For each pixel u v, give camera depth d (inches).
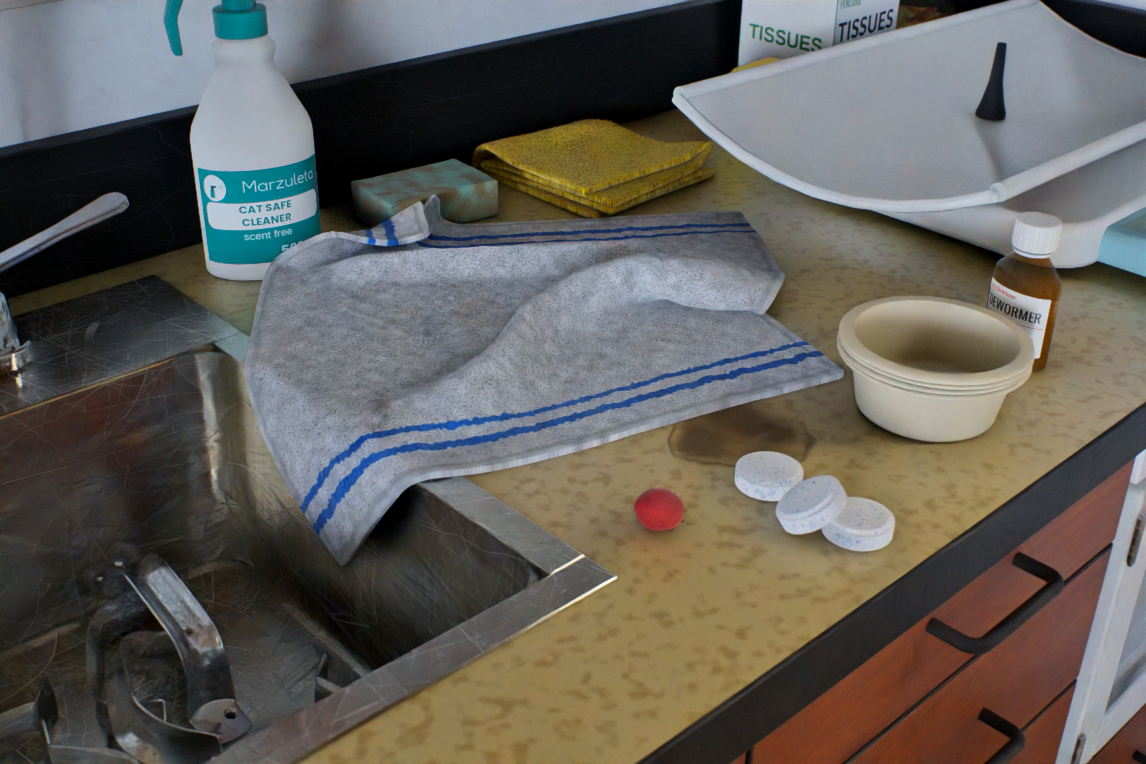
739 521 26.39
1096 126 40.94
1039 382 31.74
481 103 43.94
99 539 32.35
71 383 30.81
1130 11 50.18
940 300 31.17
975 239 38.26
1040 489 27.98
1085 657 40.17
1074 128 41.27
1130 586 39.27
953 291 36.34
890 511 26.03
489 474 27.78
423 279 35.97
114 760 26.73
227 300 35.12
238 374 32.34
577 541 25.70
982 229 37.97
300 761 20.42
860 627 24.19
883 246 39.10
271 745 20.60
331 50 39.99
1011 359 29.60
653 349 32.57
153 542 33.45
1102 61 49.56
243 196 34.94
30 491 30.70
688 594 24.28
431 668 22.27
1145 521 37.05
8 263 30.80
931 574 25.58
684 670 22.44
